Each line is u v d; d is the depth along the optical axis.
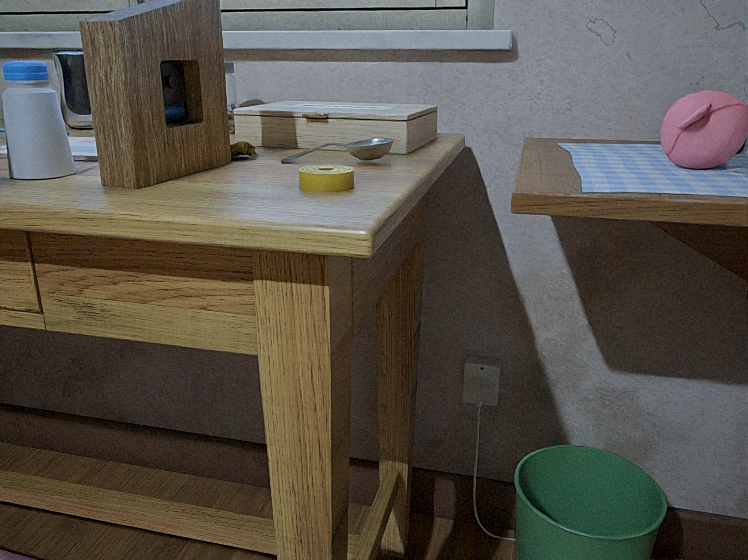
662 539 1.171
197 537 0.986
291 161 0.736
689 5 0.903
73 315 0.619
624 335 1.080
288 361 0.566
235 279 0.562
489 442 1.211
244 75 1.095
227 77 1.104
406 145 0.788
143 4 0.608
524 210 0.592
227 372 1.308
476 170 1.051
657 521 0.894
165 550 1.191
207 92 0.663
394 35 0.980
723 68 0.918
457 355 1.168
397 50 1.020
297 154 0.728
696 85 0.933
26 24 1.203
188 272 0.571
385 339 1.026
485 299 1.120
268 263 0.539
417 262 0.968
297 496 0.618
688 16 0.908
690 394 1.085
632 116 0.968
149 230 0.499
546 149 0.845
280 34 1.023
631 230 1.022
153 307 0.593
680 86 0.939
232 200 0.540
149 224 0.497
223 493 1.348
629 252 1.034
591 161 0.742
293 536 0.637
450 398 1.201
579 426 1.155
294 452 0.600
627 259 1.038
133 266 0.584
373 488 1.294
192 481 1.383
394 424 1.078
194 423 1.373
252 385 1.303
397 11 1.034
